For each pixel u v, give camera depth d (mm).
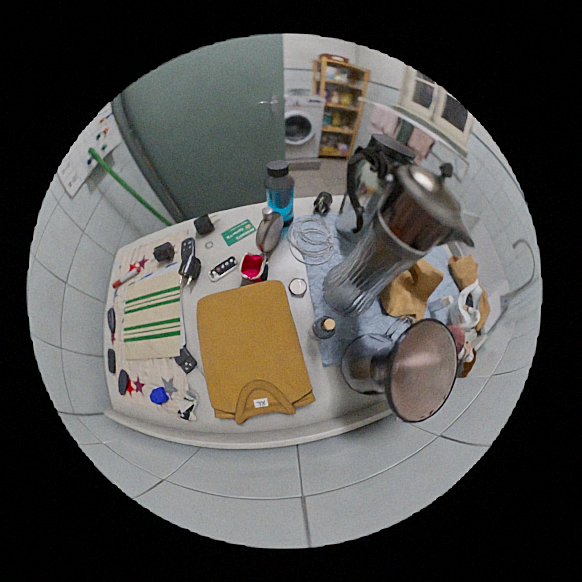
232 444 206
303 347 313
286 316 296
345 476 115
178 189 875
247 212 432
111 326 305
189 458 171
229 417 242
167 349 303
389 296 305
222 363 274
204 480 115
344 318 330
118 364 285
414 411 121
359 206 179
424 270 287
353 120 1379
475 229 571
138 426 198
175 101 312
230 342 288
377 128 831
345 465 140
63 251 167
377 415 219
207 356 275
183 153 658
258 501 84
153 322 324
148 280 361
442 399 112
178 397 262
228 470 153
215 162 806
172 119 416
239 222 420
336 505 63
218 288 356
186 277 353
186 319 333
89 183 214
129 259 394
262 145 789
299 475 140
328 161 1907
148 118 317
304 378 262
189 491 77
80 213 220
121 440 131
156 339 311
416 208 92
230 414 245
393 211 115
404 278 321
